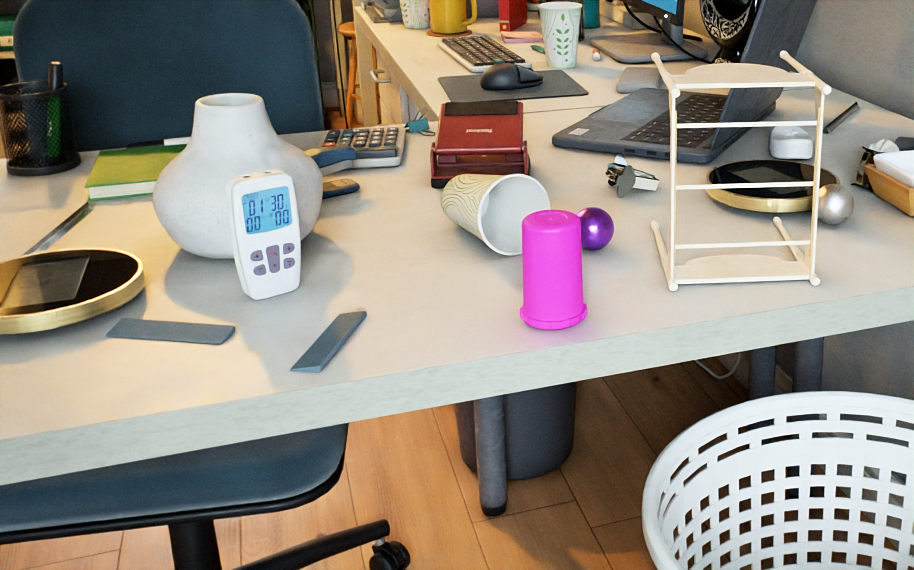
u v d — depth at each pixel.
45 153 1.237
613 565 1.682
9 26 3.778
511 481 1.904
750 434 1.086
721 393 2.214
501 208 1.076
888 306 0.931
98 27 1.411
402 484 1.894
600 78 1.776
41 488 1.119
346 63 4.564
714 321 0.867
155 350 0.812
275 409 0.751
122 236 1.049
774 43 1.348
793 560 1.695
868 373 1.759
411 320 0.865
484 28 2.263
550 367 0.824
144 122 1.462
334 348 0.805
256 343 0.824
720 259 0.980
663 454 0.989
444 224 1.085
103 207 1.132
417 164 1.290
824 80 1.788
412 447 2.011
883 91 1.623
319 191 1.020
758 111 1.450
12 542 1.131
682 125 0.892
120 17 1.413
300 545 1.546
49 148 1.238
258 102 0.987
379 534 1.626
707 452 1.051
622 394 2.209
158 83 1.450
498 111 1.249
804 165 1.215
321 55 4.516
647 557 1.701
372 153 1.268
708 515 1.070
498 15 2.417
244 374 0.775
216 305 0.892
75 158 1.274
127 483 1.133
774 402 1.090
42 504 1.115
